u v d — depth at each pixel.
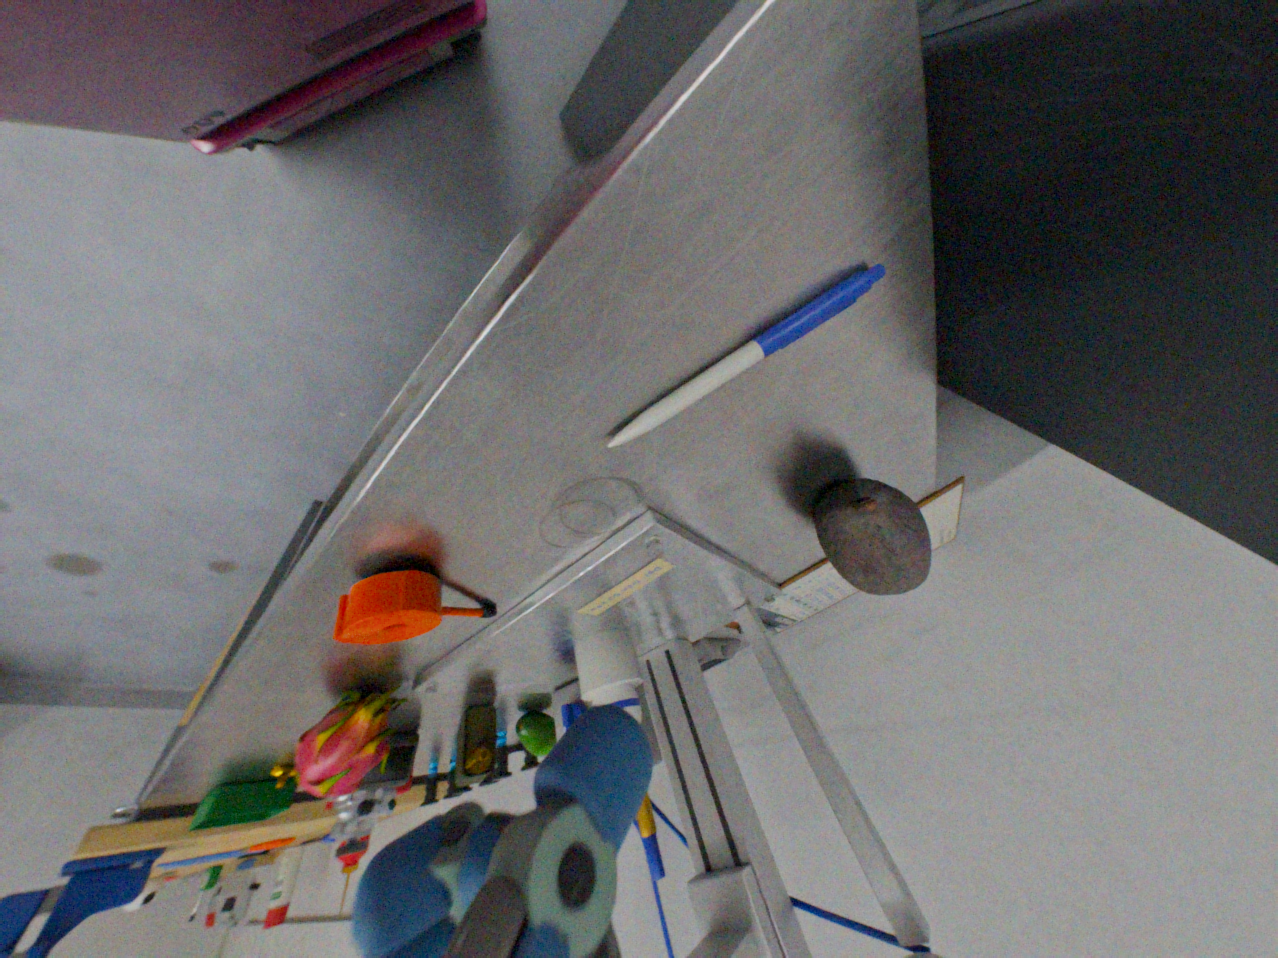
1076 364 0.205
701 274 0.117
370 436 0.824
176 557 1.160
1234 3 0.082
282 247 0.676
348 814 0.439
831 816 0.395
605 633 0.300
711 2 0.188
